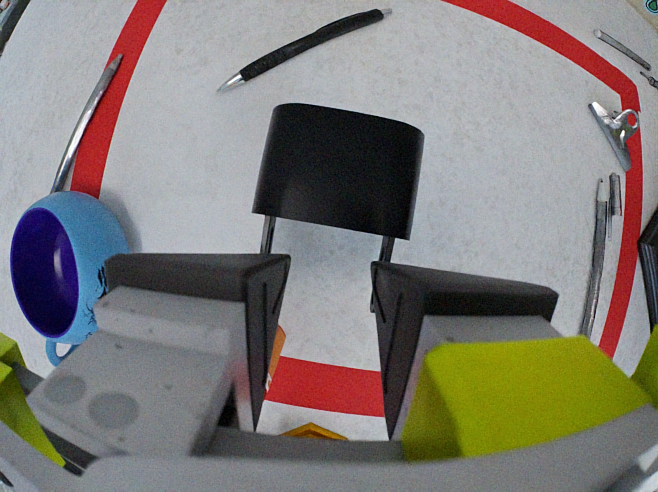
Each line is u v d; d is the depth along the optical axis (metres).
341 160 0.131
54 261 0.194
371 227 0.133
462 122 0.205
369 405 0.216
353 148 0.131
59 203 0.145
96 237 0.157
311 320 0.211
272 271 0.068
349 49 0.200
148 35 0.194
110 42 0.193
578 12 0.197
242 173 0.204
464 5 0.197
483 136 0.205
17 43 0.182
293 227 0.207
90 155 0.199
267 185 0.134
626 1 0.193
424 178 0.207
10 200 0.198
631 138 0.207
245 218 0.206
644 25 0.196
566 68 0.202
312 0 0.196
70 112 0.196
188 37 0.196
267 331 0.066
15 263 0.146
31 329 0.207
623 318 0.218
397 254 0.209
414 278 0.055
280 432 0.216
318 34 0.188
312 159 0.131
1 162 0.195
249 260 0.064
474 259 0.211
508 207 0.209
